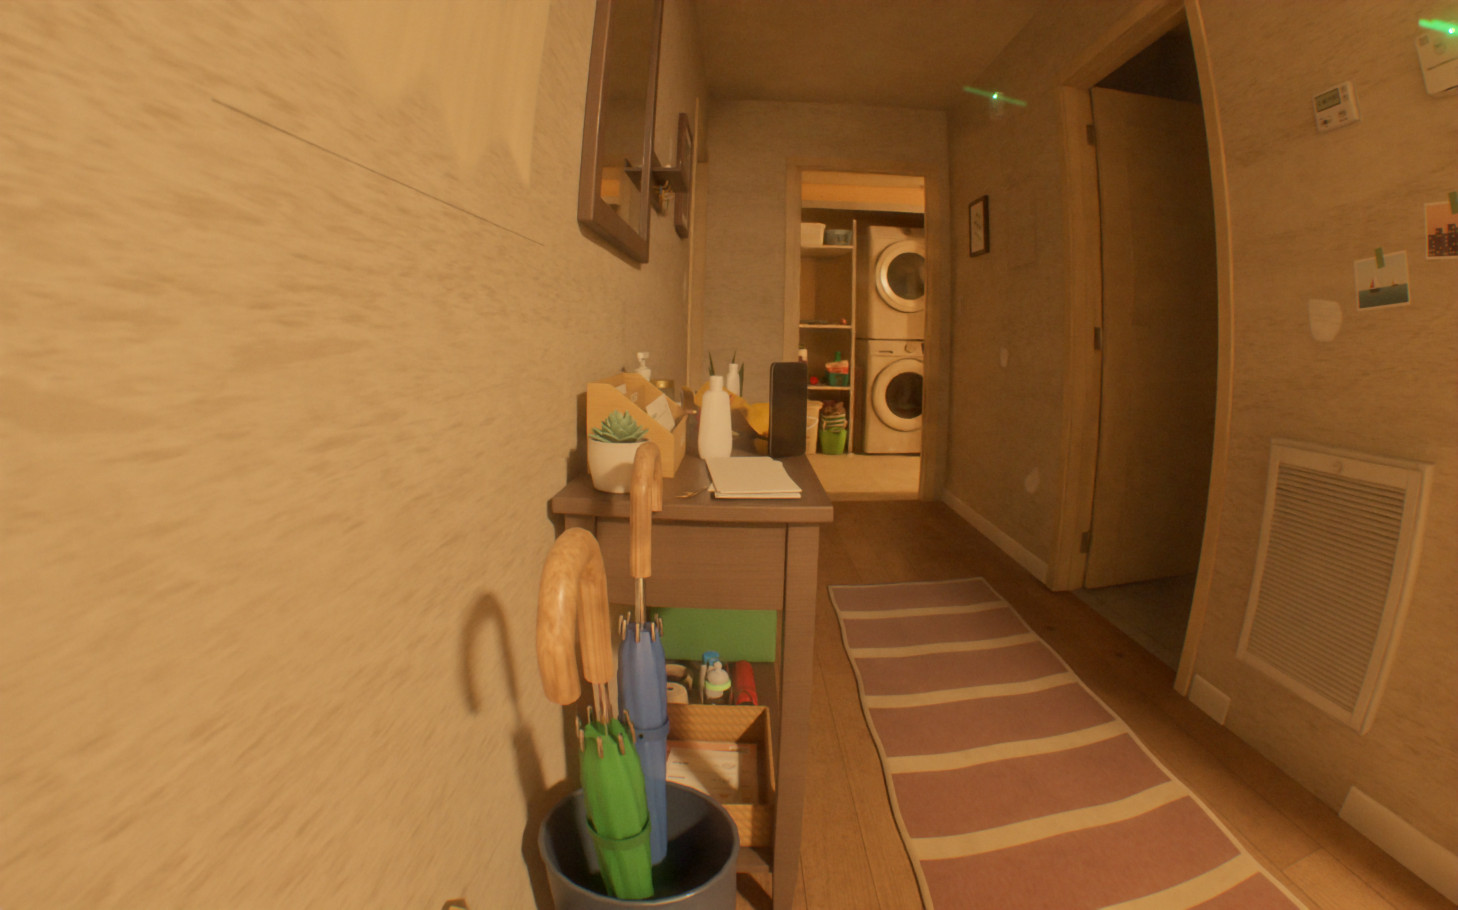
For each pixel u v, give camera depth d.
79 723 0.103
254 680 0.216
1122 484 2.191
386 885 0.268
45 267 0.124
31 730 0.079
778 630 2.005
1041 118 2.514
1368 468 0.827
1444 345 0.692
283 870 0.183
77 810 0.083
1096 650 1.683
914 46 2.959
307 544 0.285
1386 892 0.378
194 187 0.204
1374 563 0.765
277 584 0.252
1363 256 0.910
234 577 0.220
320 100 0.294
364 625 0.331
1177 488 2.186
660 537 0.760
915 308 5.343
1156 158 2.242
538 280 0.730
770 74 3.415
